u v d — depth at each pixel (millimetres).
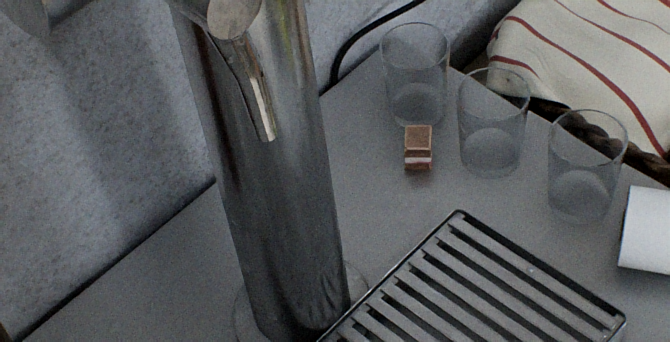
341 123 974
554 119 1045
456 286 813
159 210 924
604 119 1064
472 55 1226
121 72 802
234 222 706
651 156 979
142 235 924
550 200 892
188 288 868
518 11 1120
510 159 926
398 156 941
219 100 602
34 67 735
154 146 875
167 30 817
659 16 1162
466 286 840
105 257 900
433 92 989
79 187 831
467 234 845
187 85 868
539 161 921
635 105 1063
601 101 1062
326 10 962
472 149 938
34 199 800
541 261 822
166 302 861
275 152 634
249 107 466
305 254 720
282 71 591
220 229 905
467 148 939
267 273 734
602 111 1062
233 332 836
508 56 1075
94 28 759
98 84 790
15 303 843
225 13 425
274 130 479
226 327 839
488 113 964
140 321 851
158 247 899
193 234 904
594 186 935
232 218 704
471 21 1183
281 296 753
